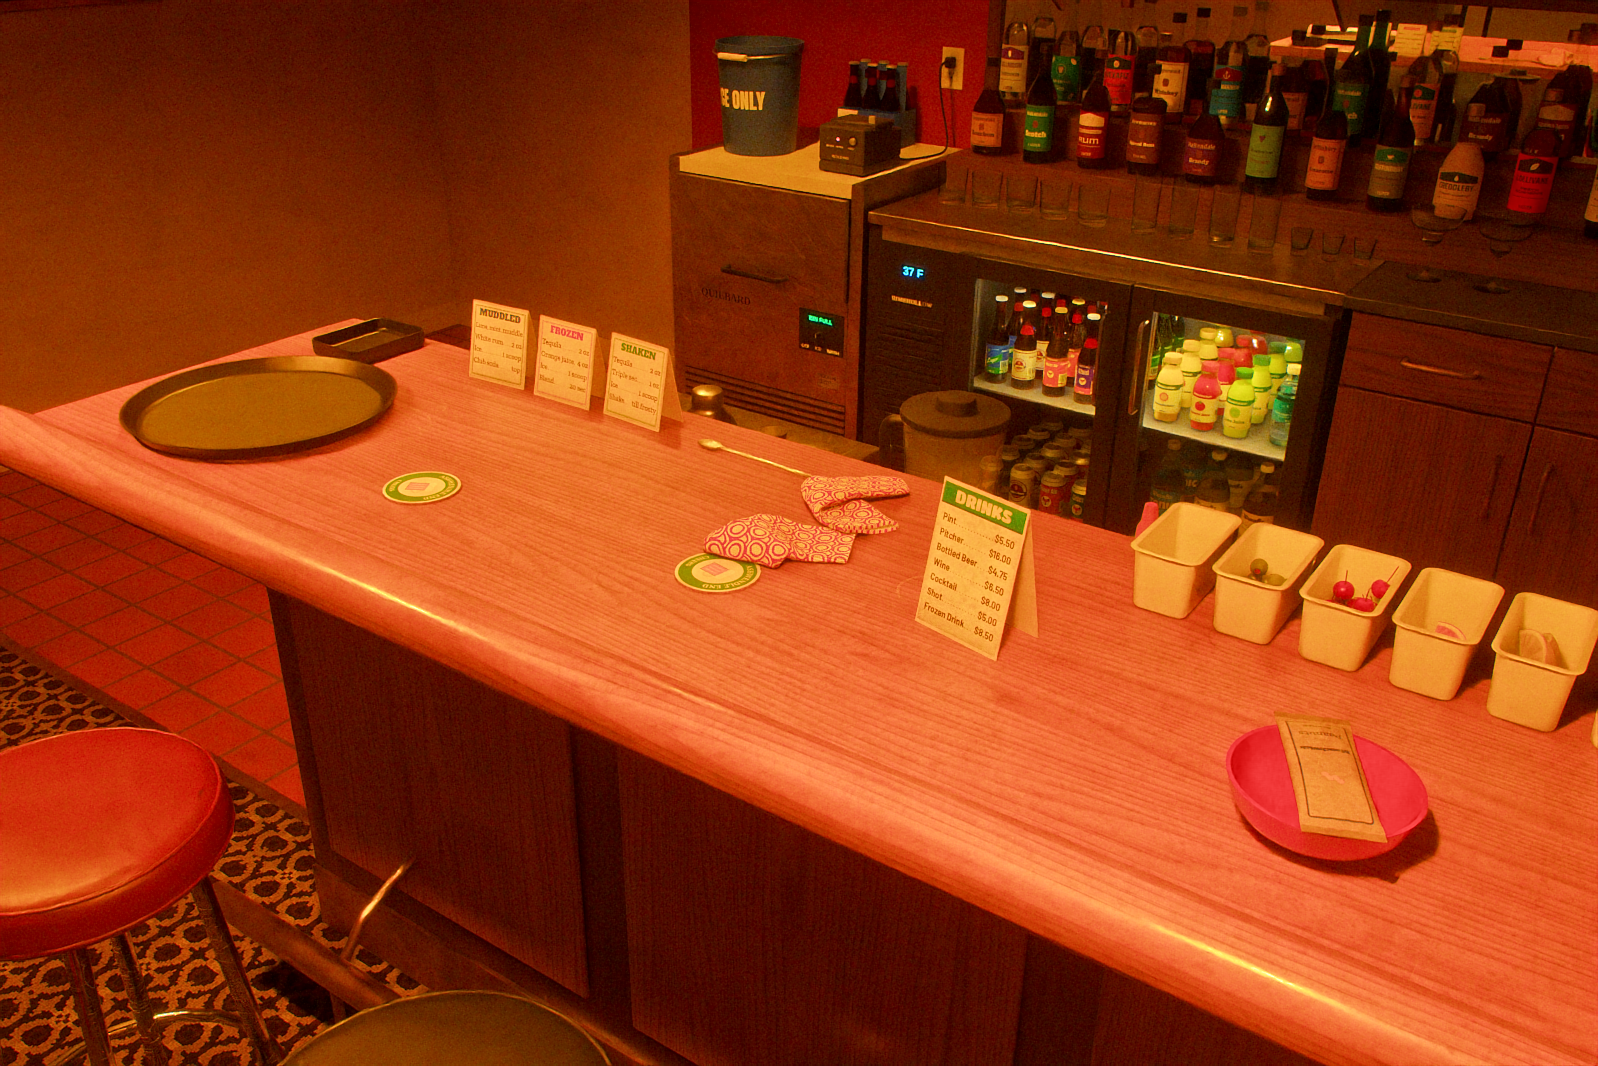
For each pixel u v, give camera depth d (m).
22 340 4.242
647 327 5.072
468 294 5.578
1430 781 1.161
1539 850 1.082
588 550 1.524
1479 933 0.998
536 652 1.289
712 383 4.139
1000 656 1.334
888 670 1.309
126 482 1.625
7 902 1.460
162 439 1.782
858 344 3.785
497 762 1.997
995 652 1.325
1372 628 1.301
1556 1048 0.868
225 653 3.352
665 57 4.585
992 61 3.657
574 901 2.011
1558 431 2.825
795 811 1.137
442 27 5.126
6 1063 2.223
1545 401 2.818
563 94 4.902
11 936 1.456
